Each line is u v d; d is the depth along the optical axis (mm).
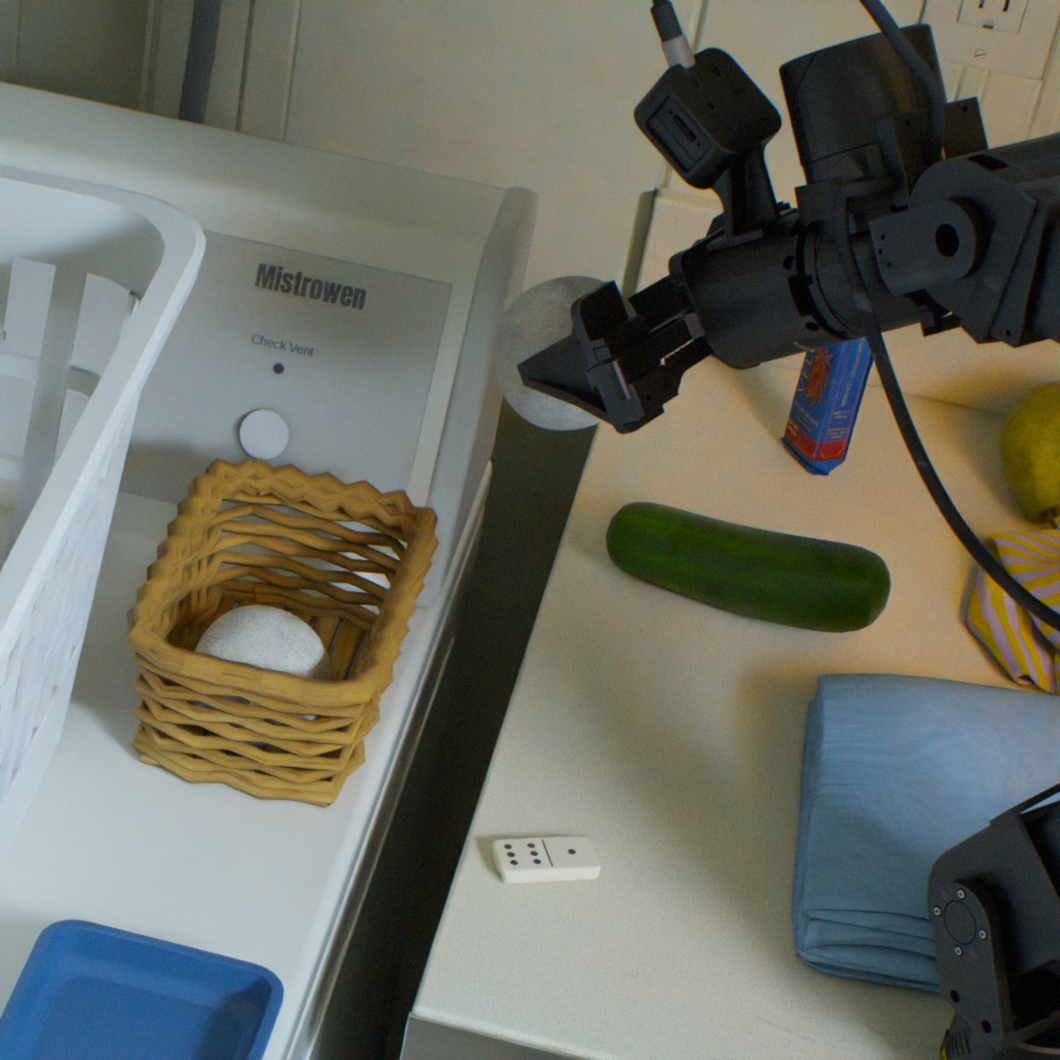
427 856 2134
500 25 1743
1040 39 1664
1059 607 1602
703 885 1461
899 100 1239
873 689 1521
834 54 1239
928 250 1207
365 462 1596
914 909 1406
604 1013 1389
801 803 1510
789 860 1480
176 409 1609
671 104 1292
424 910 2165
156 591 1463
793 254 1284
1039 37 1664
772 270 1292
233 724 1467
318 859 1450
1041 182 1169
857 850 1435
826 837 1446
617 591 1632
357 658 1560
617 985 1403
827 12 1688
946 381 1791
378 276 1573
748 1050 1379
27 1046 1335
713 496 1707
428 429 1587
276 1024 1365
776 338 1308
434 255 1566
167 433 1613
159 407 1611
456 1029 1380
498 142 1787
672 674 1582
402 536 1542
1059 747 1494
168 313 1307
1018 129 1700
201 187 1583
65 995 1362
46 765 1469
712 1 1701
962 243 1190
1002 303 1190
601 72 1744
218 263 1587
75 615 1404
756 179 1304
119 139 1609
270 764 1457
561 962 1412
